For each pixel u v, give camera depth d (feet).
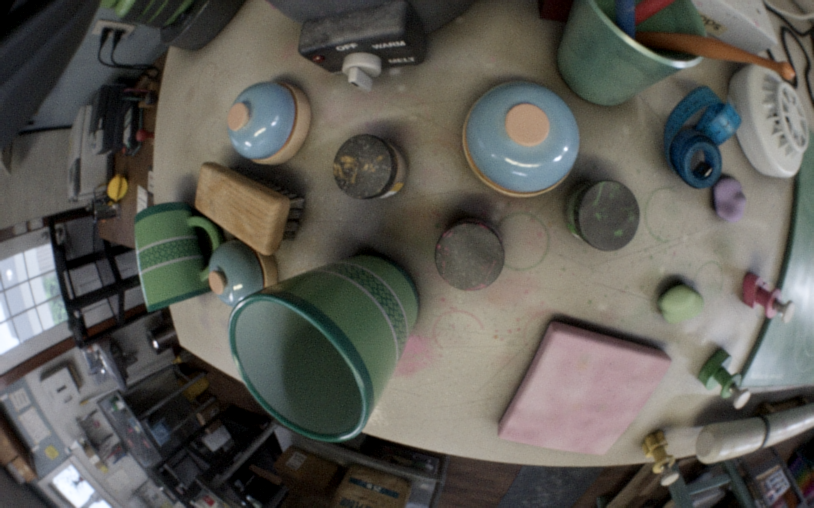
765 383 0.395
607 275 0.557
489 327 0.667
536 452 0.738
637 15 0.224
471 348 0.695
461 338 0.695
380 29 0.364
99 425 3.190
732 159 0.365
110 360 3.580
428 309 0.697
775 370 0.370
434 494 3.416
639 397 0.543
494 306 0.650
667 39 0.194
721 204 0.387
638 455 0.644
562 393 0.599
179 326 1.131
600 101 0.430
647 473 3.101
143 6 0.289
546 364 0.591
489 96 0.421
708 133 0.334
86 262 3.376
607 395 0.568
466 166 0.583
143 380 5.189
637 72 0.259
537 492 4.428
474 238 0.506
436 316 0.696
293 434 4.352
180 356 6.112
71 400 2.378
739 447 0.339
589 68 0.339
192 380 5.826
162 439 4.162
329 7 0.338
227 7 0.540
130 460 3.867
